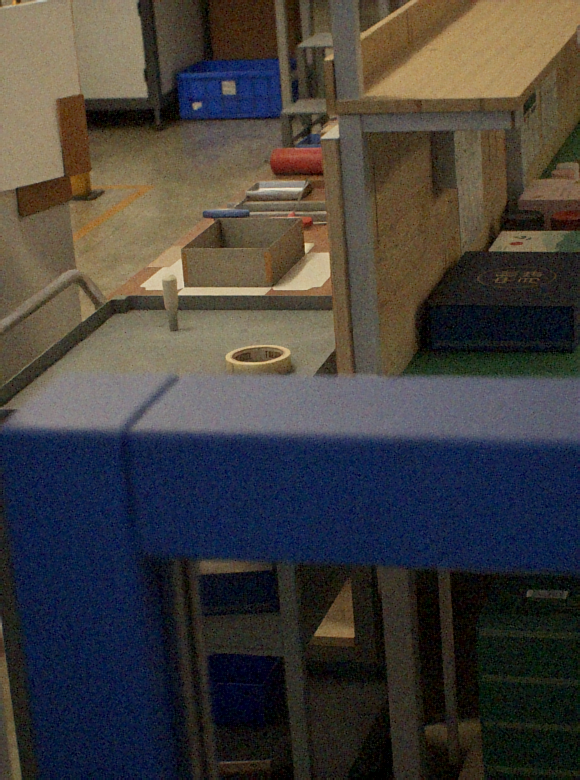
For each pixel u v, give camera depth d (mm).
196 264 3571
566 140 4455
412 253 3021
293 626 2858
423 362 3010
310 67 9704
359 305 2668
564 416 1132
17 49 4129
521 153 3746
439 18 3181
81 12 9293
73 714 1234
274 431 1145
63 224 4371
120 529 1185
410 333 3016
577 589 2905
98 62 9349
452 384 1200
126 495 1179
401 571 2792
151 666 1218
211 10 9864
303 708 2896
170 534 1177
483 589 4235
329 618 3720
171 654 1244
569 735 2836
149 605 1213
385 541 1143
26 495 1194
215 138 9098
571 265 3195
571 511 1108
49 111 4211
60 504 1190
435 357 3029
